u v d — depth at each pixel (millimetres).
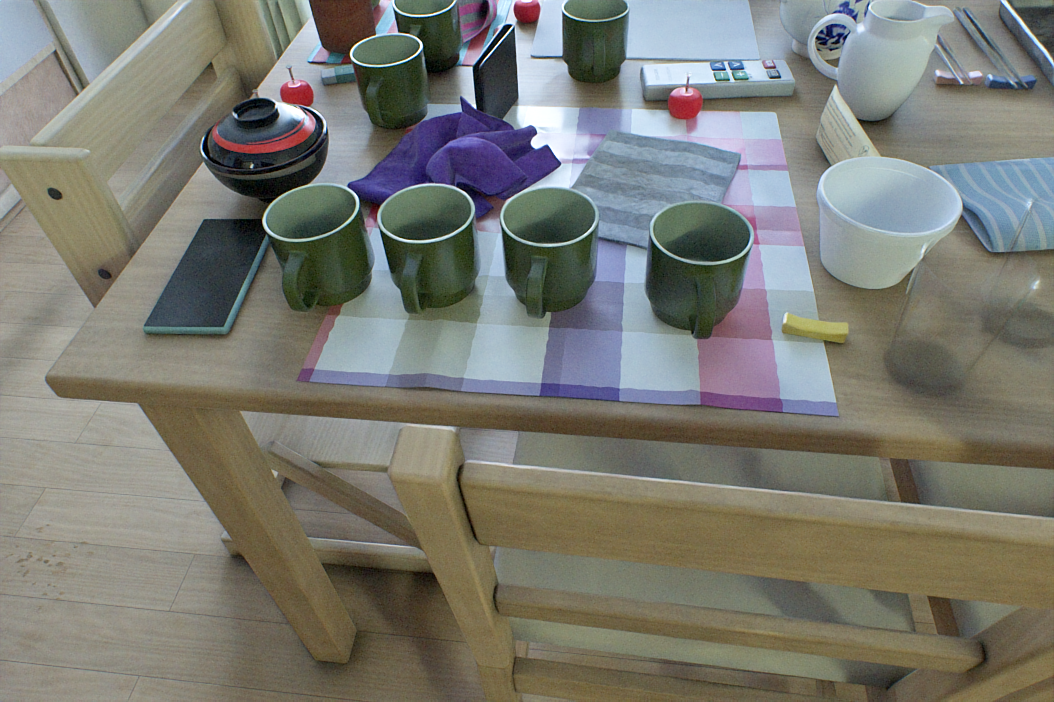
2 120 2052
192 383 615
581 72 928
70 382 625
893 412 568
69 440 1524
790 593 771
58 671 1202
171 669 1197
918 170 657
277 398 606
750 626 561
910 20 806
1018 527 376
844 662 723
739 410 574
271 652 1210
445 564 494
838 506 388
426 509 419
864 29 795
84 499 1425
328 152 849
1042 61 902
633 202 754
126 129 844
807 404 575
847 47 811
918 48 777
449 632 1222
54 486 1448
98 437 1526
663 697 755
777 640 564
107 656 1216
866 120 850
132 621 1255
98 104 797
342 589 1280
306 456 1111
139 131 867
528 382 601
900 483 956
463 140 777
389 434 1134
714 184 768
